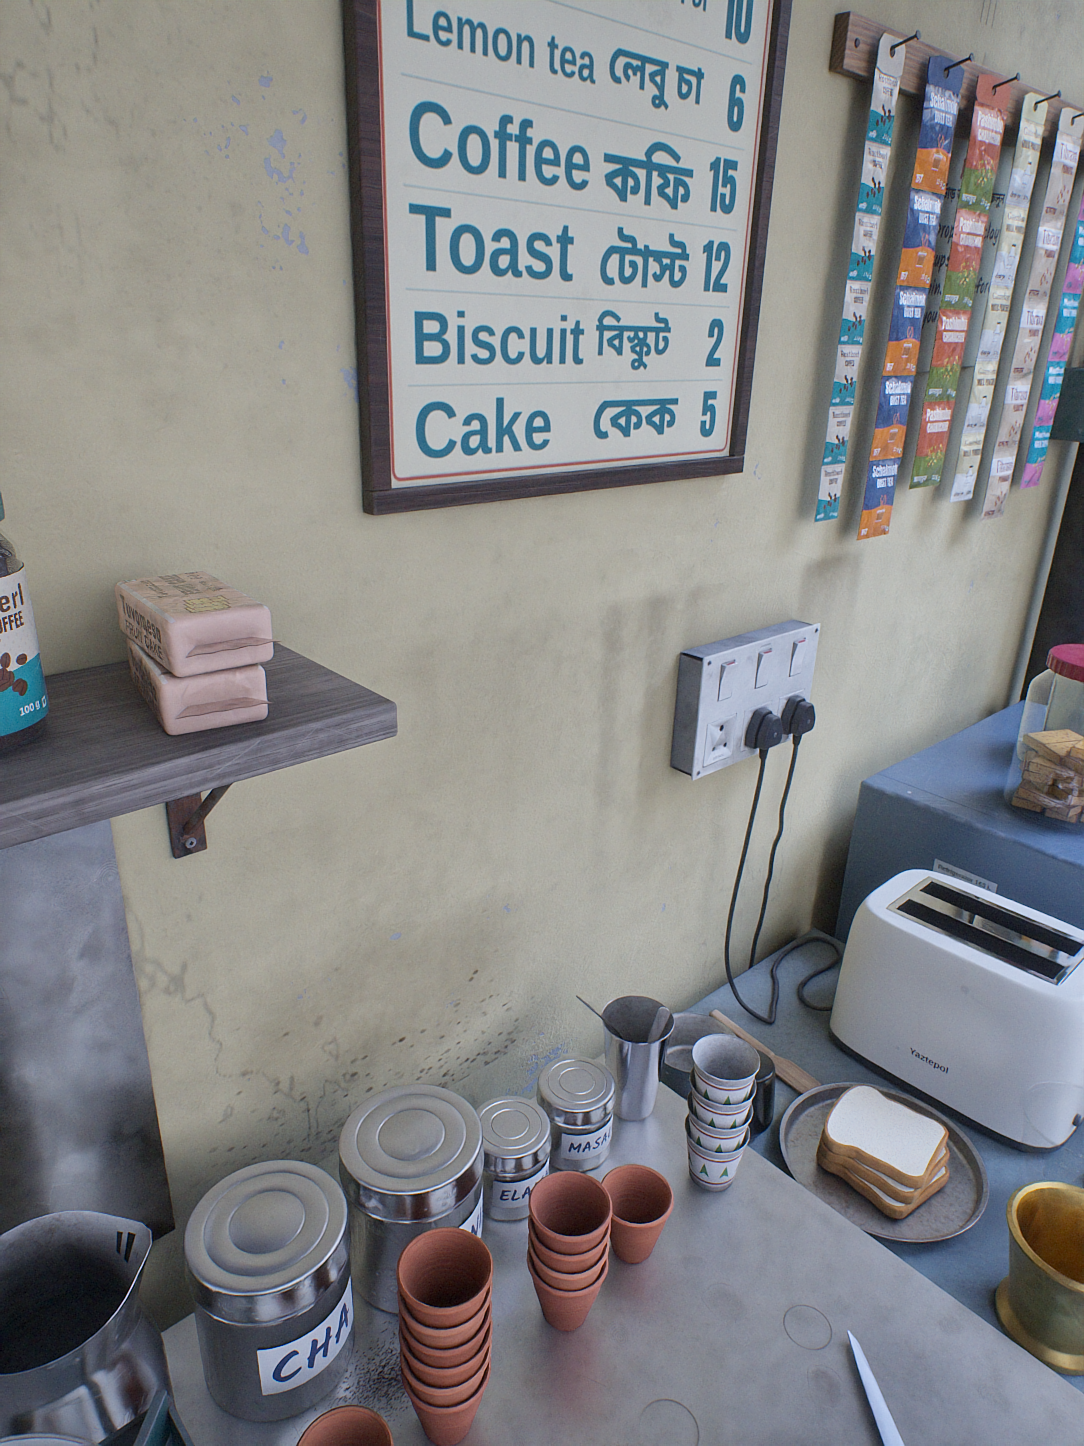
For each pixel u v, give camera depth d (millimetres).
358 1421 632
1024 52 1096
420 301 674
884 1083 1088
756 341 914
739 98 816
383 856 818
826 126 911
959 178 1083
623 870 1057
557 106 700
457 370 712
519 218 708
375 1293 752
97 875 647
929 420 1144
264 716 528
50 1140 684
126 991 688
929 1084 1047
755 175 857
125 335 563
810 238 945
